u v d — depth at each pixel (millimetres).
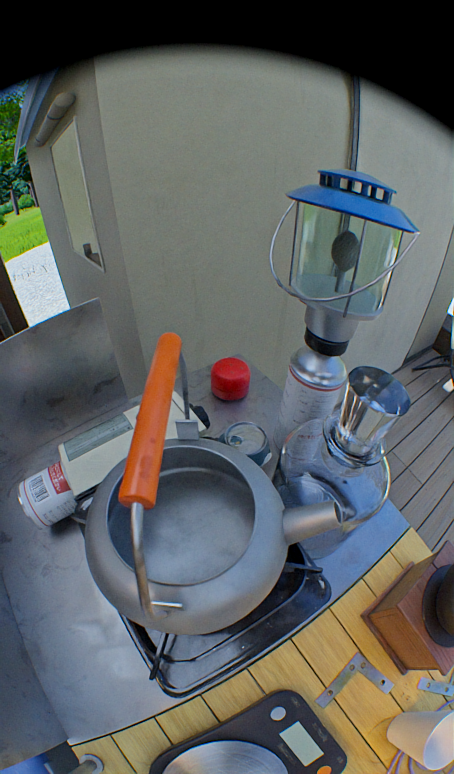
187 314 640
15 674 233
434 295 1198
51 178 610
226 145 334
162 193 385
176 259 515
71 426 472
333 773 174
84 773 175
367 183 117
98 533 180
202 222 470
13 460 447
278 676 269
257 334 807
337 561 337
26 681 242
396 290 948
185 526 249
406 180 479
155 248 474
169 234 462
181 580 224
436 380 1600
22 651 277
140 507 85
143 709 254
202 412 401
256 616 246
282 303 756
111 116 215
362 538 349
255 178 420
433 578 225
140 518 84
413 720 175
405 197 544
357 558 336
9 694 199
